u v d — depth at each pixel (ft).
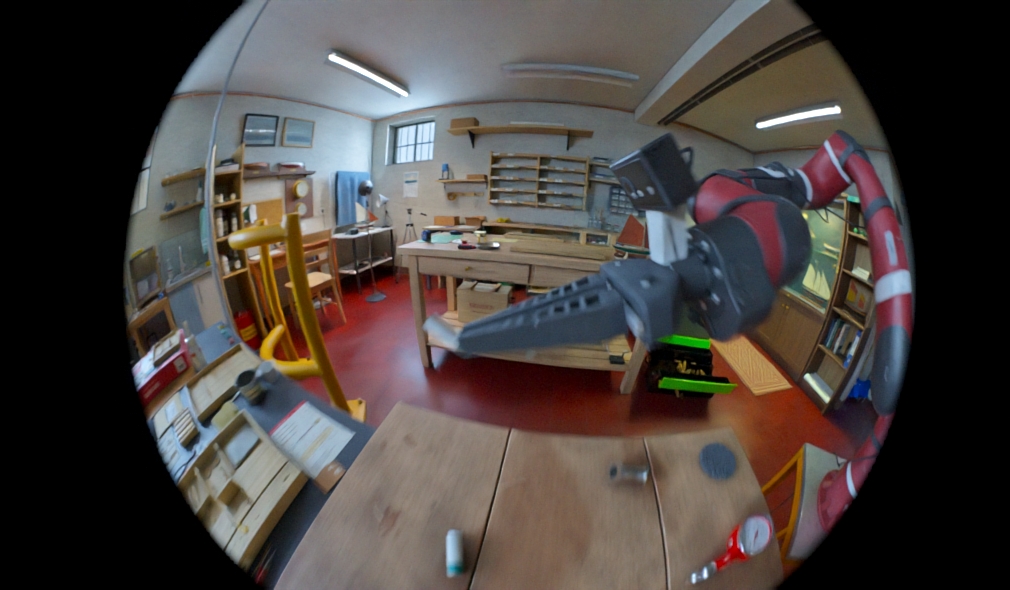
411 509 0.555
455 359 5.386
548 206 9.144
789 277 0.409
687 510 0.500
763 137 4.738
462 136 8.619
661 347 5.192
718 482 0.567
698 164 7.428
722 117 5.091
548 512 0.607
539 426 3.734
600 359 4.601
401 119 8.578
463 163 9.012
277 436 0.639
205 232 1.971
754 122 4.197
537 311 0.607
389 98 6.657
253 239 1.761
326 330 5.709
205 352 0.786
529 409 4.111
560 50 4.193
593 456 0.844
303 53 2.150
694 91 3.806
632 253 3.829
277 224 1.952
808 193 0.632
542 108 7.821
